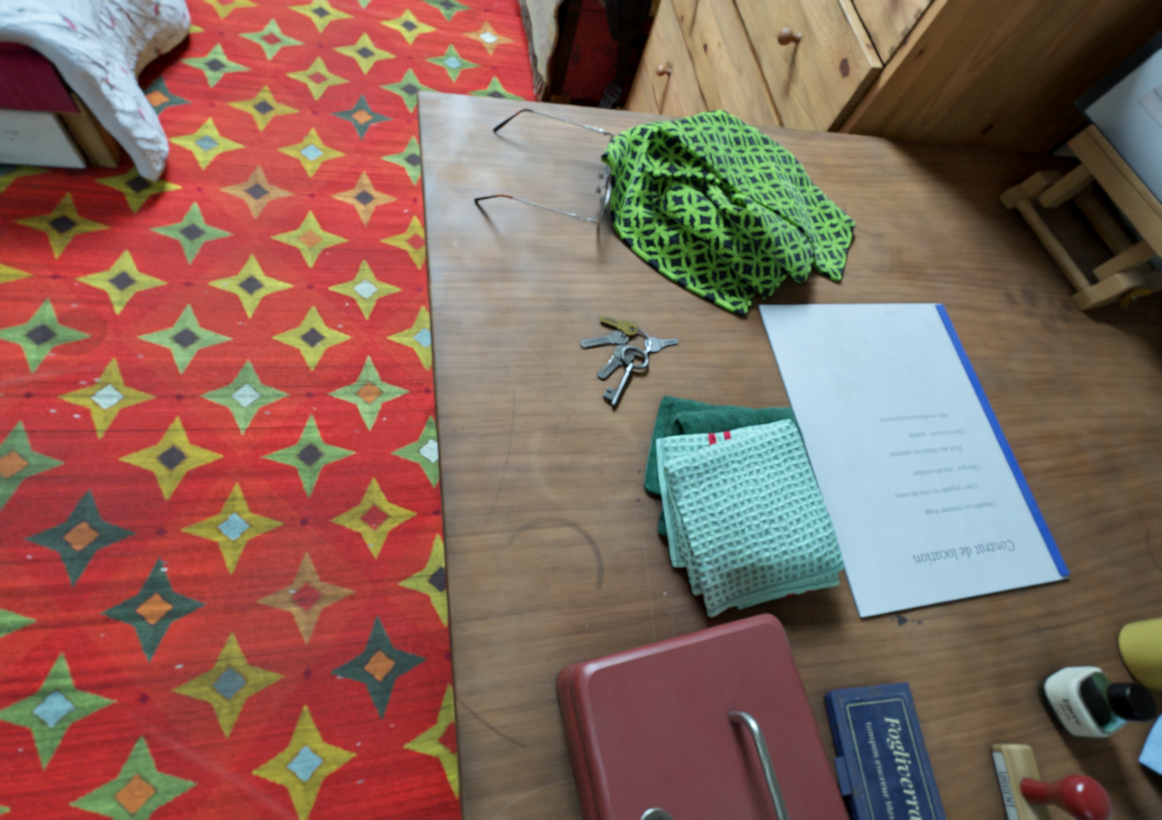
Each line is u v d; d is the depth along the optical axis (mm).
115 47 1232
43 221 1263
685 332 606
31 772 904
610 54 1624
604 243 630
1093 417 696
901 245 743
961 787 481
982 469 620
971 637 540
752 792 376
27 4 1007
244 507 1125
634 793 361
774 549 483
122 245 1282
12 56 1086
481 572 463
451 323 547
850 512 560
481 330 551
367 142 1555
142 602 1025
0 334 1151
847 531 551
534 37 1692
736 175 644
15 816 881
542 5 1605
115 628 1002
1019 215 829
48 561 1019
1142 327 789
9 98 1144
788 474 506
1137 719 472
